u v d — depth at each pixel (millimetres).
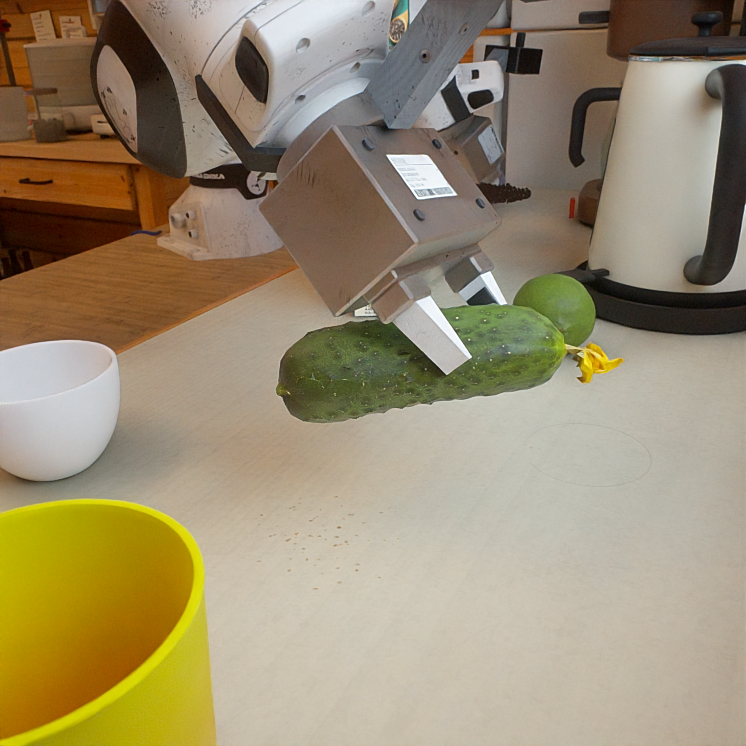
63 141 2166
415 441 476
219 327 676
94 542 205
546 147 1202
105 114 462
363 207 324
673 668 302
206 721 178
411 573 361
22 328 912
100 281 1078
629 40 867
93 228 2998
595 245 673
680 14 829
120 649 218
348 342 357
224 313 710
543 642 318
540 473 437
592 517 396
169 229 1357
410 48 338
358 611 339
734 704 285
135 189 2027
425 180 358
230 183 1127
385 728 281
